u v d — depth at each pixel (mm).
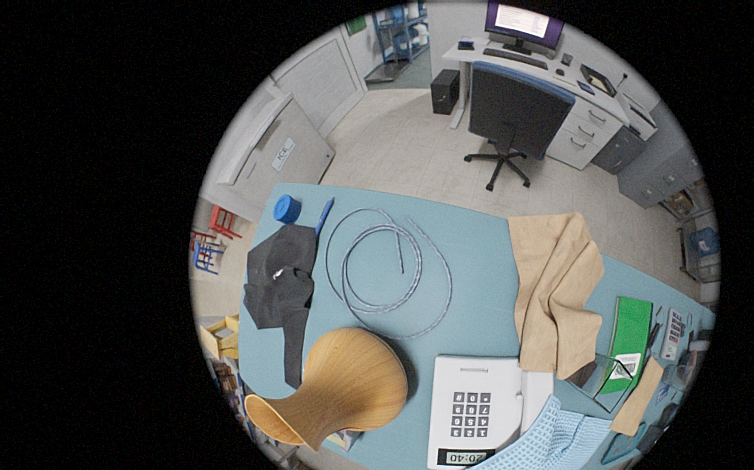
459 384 248
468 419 221
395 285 300
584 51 568
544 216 315
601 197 1332
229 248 1221
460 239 313
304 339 280
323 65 778
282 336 278
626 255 1250
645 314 279
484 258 308
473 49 694
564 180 1342
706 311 287
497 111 639
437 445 202
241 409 582
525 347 241
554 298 264
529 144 754
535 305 260
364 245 310
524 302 286
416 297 297
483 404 235
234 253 1212
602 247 1255
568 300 270
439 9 510
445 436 210
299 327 281
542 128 619
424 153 1357
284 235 304
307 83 789
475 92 574
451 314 294
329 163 1355
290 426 67
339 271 302
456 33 756
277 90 574
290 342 273
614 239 1270
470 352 285
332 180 1322
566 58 718
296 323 282
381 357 214
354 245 306
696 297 1169
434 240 312
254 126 517
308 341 280
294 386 259
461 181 1315
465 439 208
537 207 1292
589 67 680
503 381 250
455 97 1367
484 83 511
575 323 209
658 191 1013
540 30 493
